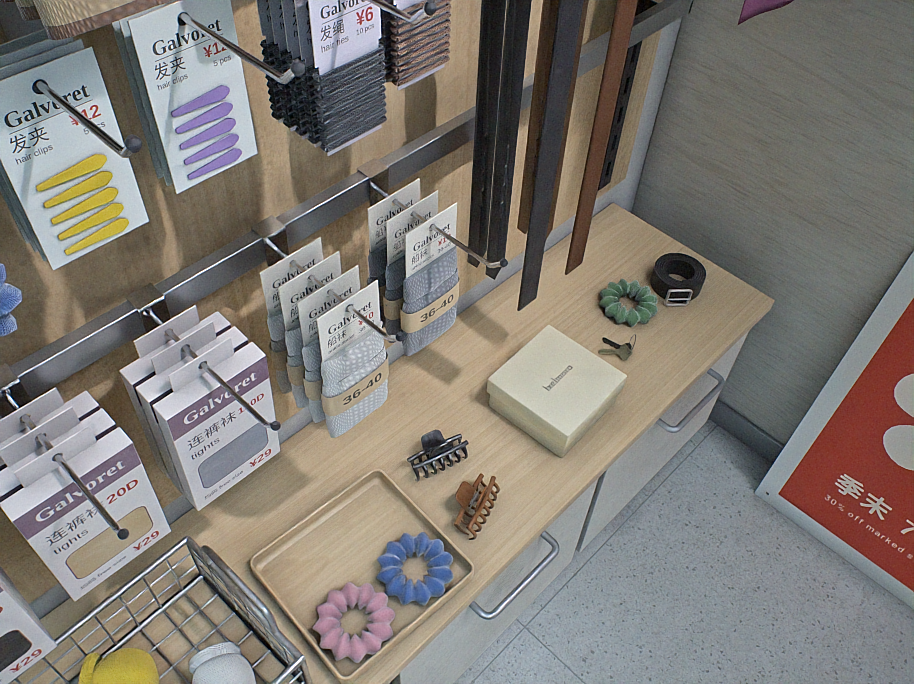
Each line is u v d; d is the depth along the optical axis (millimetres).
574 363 1142
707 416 1554
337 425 824
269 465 1087
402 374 1195
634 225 1429
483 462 1104
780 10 1149
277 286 775
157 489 944
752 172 1323
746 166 1325
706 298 1321
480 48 782
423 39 669
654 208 1514
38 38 477
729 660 1387
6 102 448
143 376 697
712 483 1610
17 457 633
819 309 1373
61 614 948
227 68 555
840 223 1260
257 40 693
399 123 890
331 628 927
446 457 1104
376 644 913
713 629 1421
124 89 628
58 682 899
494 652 1379
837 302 1340
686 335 1268
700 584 1473
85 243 534
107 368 780
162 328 704
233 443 770
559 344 1163
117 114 636
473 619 1107
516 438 1132
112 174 522
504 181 893
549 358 1145
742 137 1301
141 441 876
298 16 547
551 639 1397
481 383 1191
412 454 1108
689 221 1471
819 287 1349
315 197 800
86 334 677
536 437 1125
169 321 705
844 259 1288
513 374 1124
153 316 711
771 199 1324
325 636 917
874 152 1162
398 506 1052
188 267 731
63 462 618
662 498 1584
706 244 1472
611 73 816
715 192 1396
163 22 502
